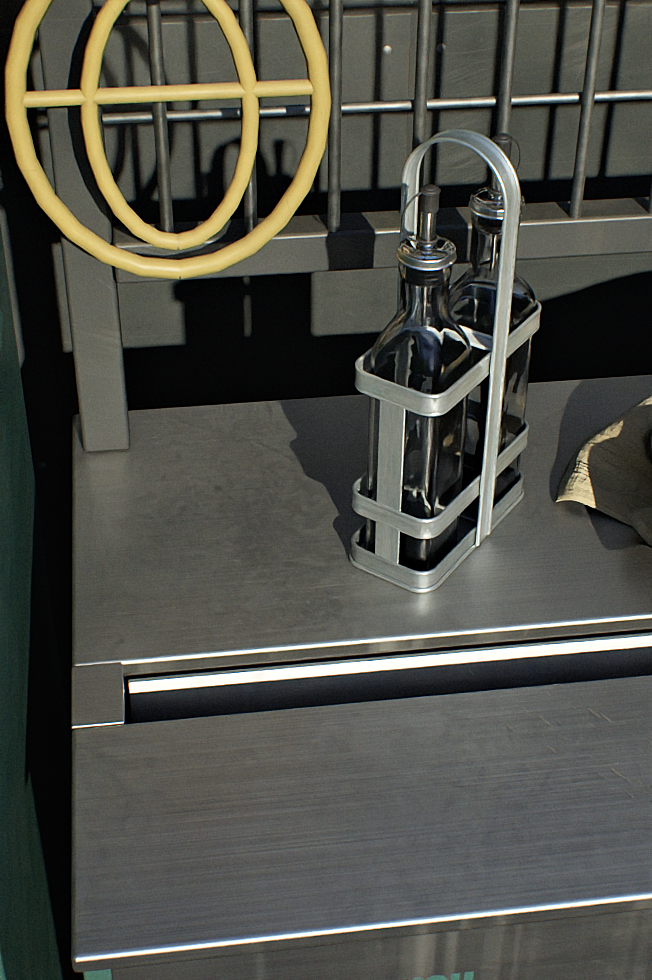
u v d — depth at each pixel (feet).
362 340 4.648
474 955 2.443
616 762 2.621
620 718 2.707
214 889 2.394
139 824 2.499
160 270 2.905
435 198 2.586
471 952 2.437
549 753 2.637
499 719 2.702
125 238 3.035
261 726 2.682
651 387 3.592
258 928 2.335
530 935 2.432
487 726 2.688
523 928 2.418
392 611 2.934
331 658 2.910
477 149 2.608
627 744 2.656
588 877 2.420
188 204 4.297
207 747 2.640
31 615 3.367
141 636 2.869
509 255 2.727
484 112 4.257
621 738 2.667
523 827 2.502
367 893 2.390
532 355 4.769
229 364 4.632
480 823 2.508
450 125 4.266
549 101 2.994
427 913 2.360
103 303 3.131
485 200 2.796
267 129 4.196
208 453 3.355
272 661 2.868
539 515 3.185
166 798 2.545
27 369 4.543
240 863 2.436
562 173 4.405
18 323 4.446
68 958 3.678
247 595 2.968
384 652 2.920
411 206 2.779
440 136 2.685
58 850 3.621
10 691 2.816
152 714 2.849
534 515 3.185
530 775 2.595
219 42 4.031
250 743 2.649
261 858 2.444
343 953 2.391
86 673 2.786
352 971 2.423
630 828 2.502
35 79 4.020
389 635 2.879
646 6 4.138
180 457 3.342
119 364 3.224
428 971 2.451
